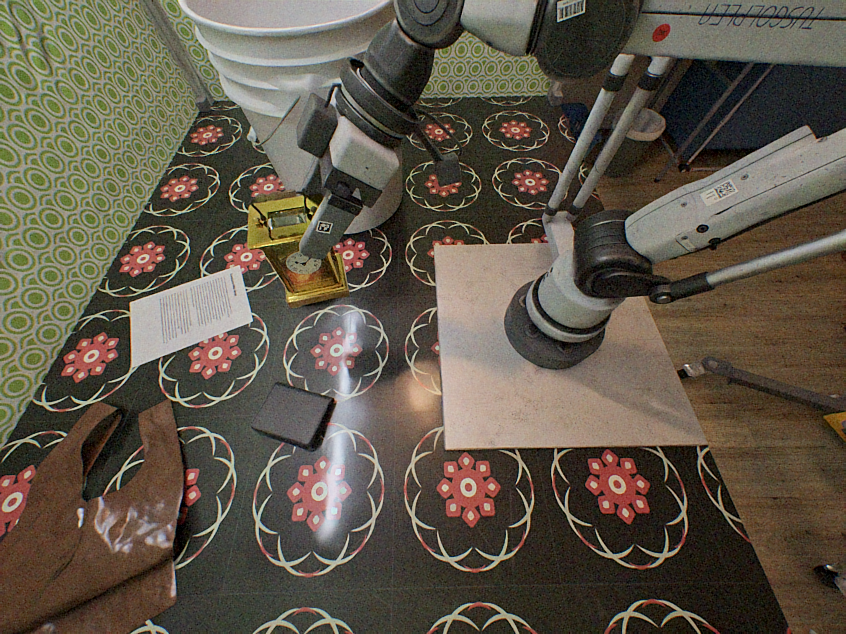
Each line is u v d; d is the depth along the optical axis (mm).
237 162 813
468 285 600
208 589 399
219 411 505
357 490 450
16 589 376
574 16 183
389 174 259
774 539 992
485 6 193
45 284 539
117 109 675
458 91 945
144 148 738
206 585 401
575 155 448
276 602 392
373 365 541
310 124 242
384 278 631
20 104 514
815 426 1154
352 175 252
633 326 555
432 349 555
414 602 391
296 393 499
